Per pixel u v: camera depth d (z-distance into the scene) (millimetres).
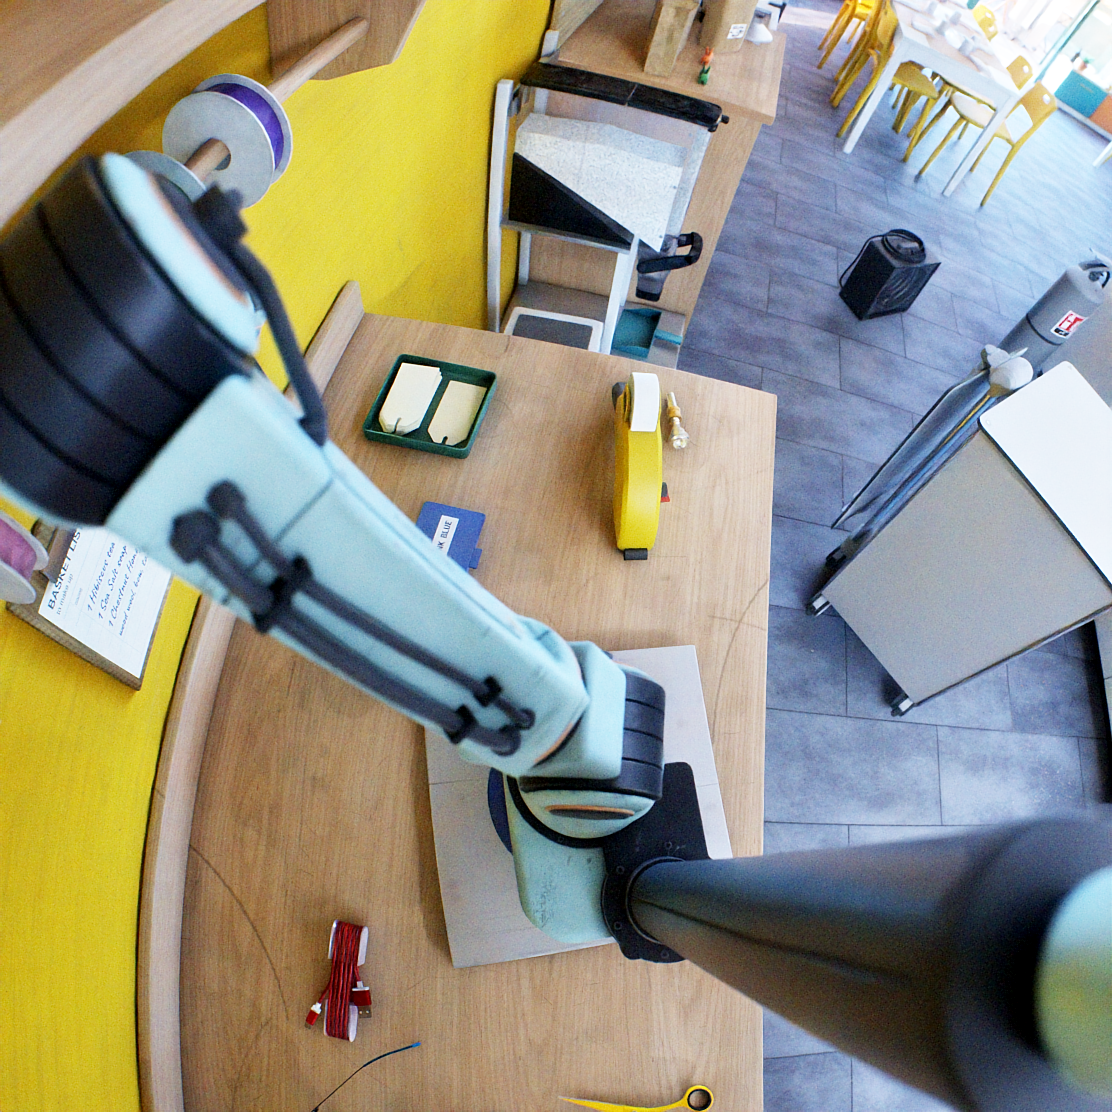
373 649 157
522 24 802
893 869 109
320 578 132
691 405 813
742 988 168
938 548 1370
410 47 490
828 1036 114
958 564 1357
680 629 703
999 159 3795
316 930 443
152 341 69
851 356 2299
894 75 2684
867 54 2787
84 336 57
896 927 93
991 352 1198
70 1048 199
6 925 167
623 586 691
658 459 643
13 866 184
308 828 471
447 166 784
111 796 307
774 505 1914
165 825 368
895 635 1652
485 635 188
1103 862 93
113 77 63
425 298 906
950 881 89
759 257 2306
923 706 1888
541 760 243
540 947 518
